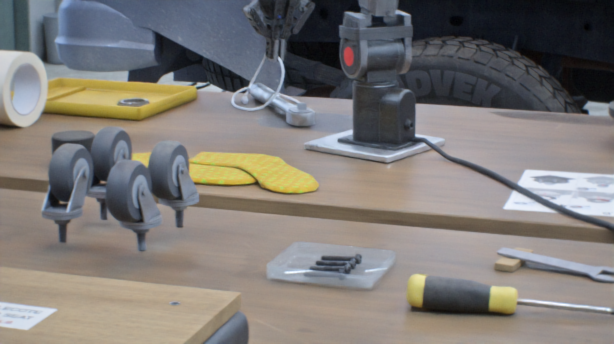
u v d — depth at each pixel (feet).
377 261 4.506
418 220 5.120
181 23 11.727
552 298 4.117
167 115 6.963
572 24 11.920
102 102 7.280
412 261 4.503
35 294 3.625
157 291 3.654
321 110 7.069
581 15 11.874
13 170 5.796
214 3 11.535
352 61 6.007
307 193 5.391
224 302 3.566
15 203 5.254
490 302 3.957
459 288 3.965
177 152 4.667
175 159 4.651
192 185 4.776
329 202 5.254
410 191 5.413
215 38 11.629
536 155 6.026
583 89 13.944
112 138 4.861
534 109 10.593
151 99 7.354
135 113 6.816
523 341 3.760
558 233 4.944
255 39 11.417
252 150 6.153
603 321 3.907
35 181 5.664
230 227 4.917
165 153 4.612
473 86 10.706
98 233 4.843
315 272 4.297
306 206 5.264
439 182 5.554
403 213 5.134
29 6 26.243
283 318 3.966
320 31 12.746
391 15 6.030
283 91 11.567
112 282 3.729
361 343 3.762
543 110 10.591
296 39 12.847
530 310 4.013
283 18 6.982
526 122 6.745
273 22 6.905
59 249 4.649
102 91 7.608
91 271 4.408
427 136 6.272
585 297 4.121
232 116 6.926
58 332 3.339
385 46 6.013
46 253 4.603
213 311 3.496
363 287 4.242
